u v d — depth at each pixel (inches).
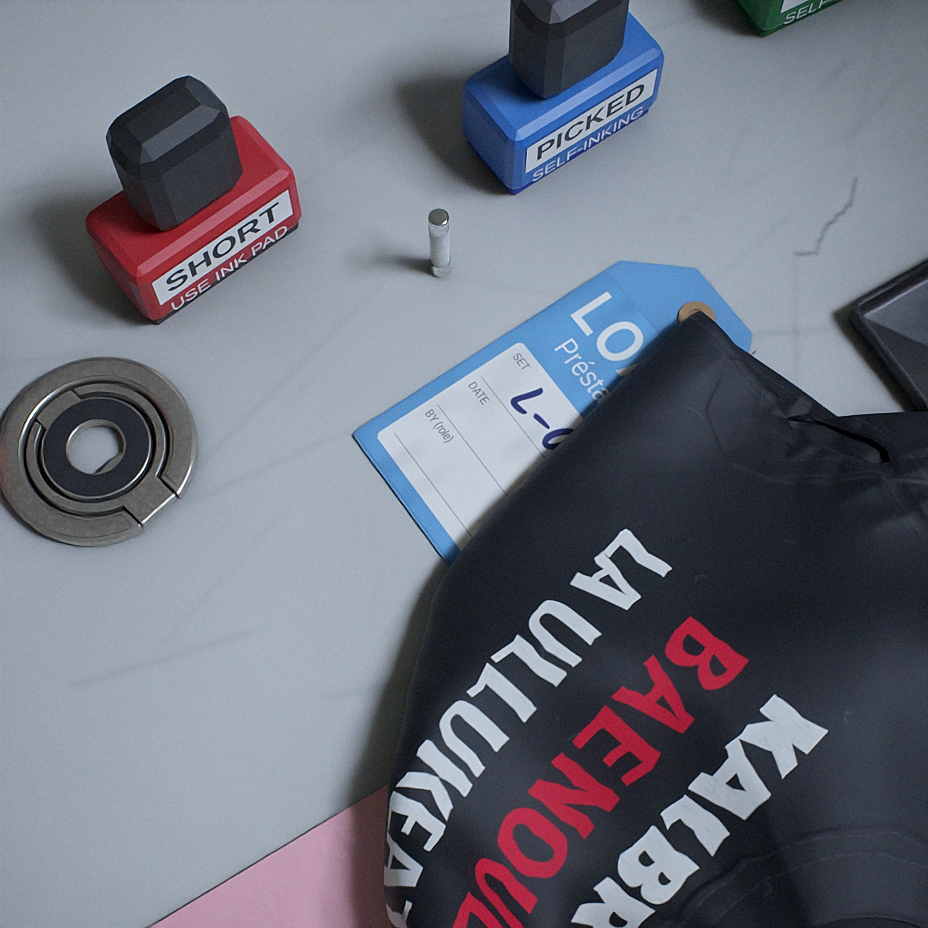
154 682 17.51
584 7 17.36
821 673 16.51
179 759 17.19
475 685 16.55
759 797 16.30
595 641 16.71
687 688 16.55
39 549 18.08
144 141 16.67
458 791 16.30
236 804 17.01
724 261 19.40
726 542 17.52
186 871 16.75
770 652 16.64
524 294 19.25
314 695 17.44
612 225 19.60
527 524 17.56
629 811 16.63
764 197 19.73
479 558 17.42
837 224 19.58
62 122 20.19
